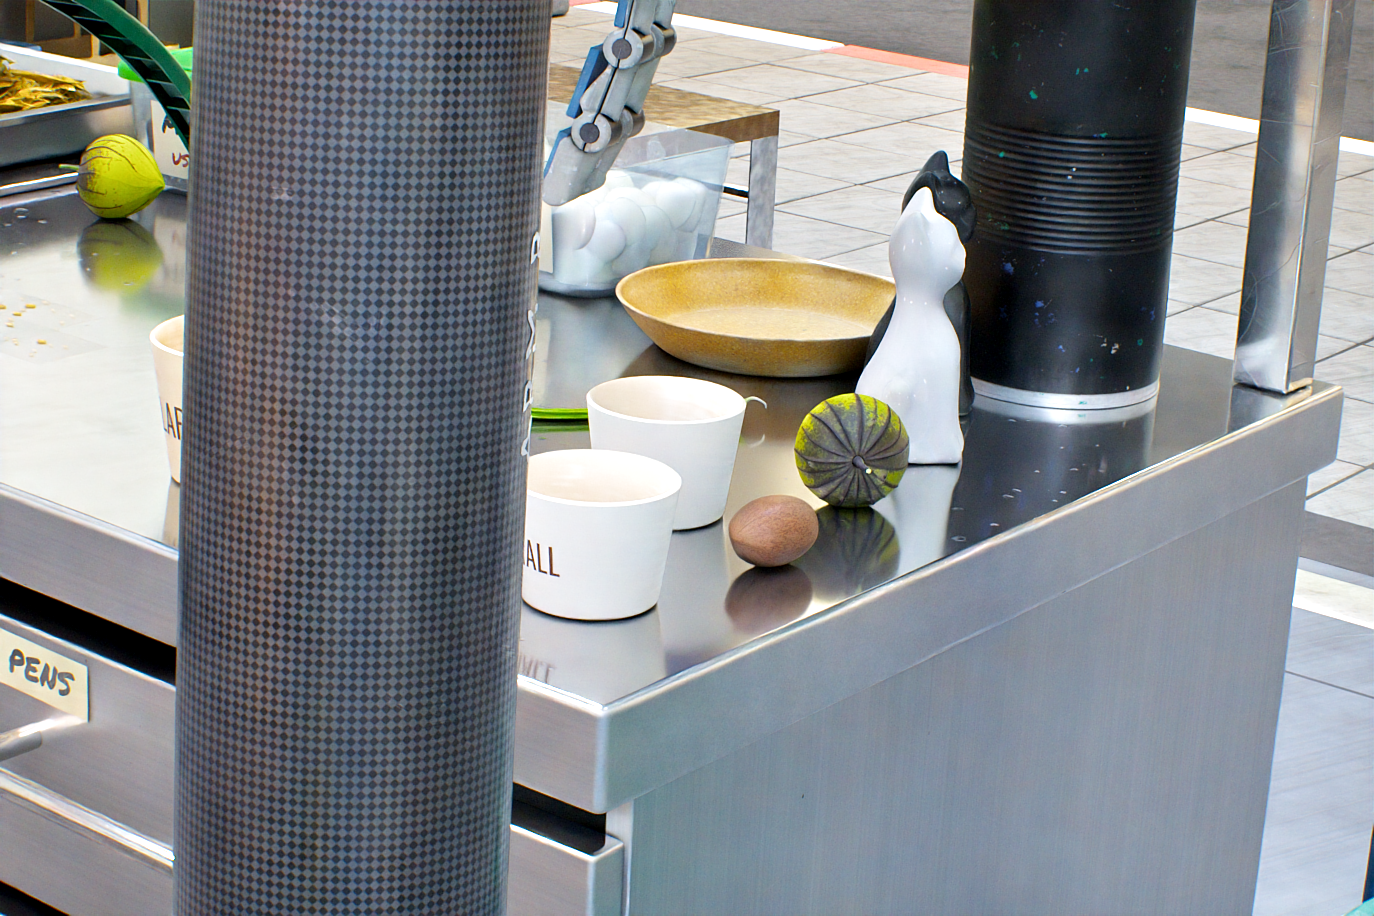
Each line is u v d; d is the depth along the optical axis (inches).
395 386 20.12
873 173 226.50
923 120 248.39
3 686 45.86
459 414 20.42
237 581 20.57
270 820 20.82
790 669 40.33
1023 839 48.06
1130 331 50.96
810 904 43.02
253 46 19.74
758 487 45.94
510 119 20.23
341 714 20.58
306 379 20.06
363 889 20.91
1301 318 52.32
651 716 37.89
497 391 20.67
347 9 19.48
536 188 20.79
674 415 45.20
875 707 43.20
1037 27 49.24
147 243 58.91
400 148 19.74
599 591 39.72
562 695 37.51
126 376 49.90
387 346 20.04
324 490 20.22
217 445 20.50
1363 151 246.84
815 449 44.48
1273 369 52.58
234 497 20.46
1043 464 47.88
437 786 20.99
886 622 42.11
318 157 19.72
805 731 41.77
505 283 20.52
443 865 21.18
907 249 46.24
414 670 20.67
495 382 20.63
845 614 41.16
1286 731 123.02
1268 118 51.56
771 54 275.56
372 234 19.84
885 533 44.15
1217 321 188.62
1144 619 49.78
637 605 40.12
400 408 20.17
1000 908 47.98
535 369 51.61
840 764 42.77
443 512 20.51
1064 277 50.31
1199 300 193.60
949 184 49.08
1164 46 49.51
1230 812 54.70
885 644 42.23
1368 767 119.73
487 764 21.37
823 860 43.02
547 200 42.18
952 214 48.92
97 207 60.16
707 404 44.97
